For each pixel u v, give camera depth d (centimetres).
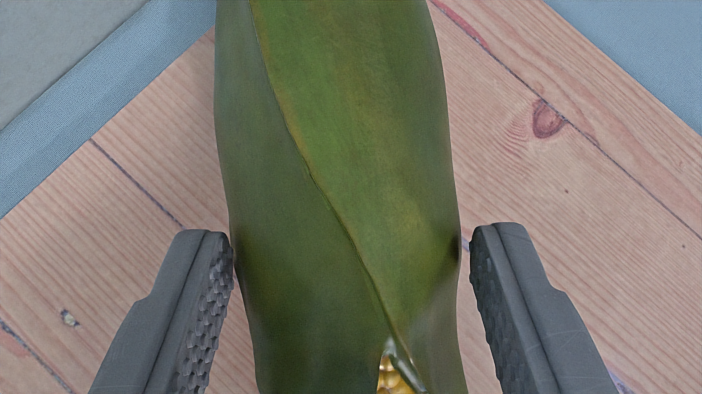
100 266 14.5
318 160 9.6
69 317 14.2
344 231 9.6
